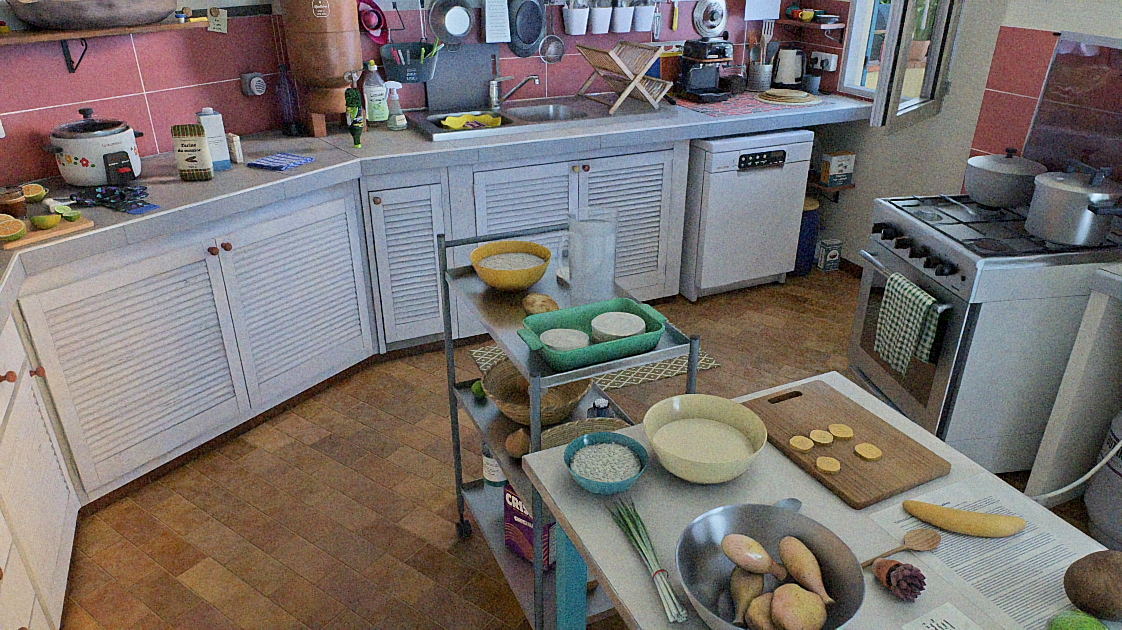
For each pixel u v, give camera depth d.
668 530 1.327
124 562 2.323
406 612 2.154
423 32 3.508
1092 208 2.224
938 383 2.509
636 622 1.149
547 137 3.252
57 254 2.143
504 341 1.724
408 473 2.713
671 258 3.850
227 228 2.643
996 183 2.610
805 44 4.310
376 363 3.412
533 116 3.755
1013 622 1.150
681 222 3.785
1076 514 2.528
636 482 1.444
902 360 2.585
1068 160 2.374
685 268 3.969
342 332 3.183
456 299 3.434
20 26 2.509
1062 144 2.765
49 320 2.235
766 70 4.205
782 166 3.791
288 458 2.789
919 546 1.285
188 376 2.644
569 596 1.597
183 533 2.437
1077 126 2.706
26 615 1.765
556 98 3.887
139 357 2.489
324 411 3.066
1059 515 2.523
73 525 2.295
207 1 2.987
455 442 2.278
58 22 2.459
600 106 3.767
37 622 1.827
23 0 2.443
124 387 2.471
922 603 1.183
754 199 3.791
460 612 2.154
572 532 1.329
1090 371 2.295
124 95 2.818
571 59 3.862
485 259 2.015
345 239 3.062
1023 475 2.711
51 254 2.130
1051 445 2.413
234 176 2.711
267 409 2.983
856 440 1.536
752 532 1.240
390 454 2.813
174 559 2.335
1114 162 2.616
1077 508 2.555
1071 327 2.437
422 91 3.614
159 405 2.592
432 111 3.614
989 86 2.979
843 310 3.911
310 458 2.789
